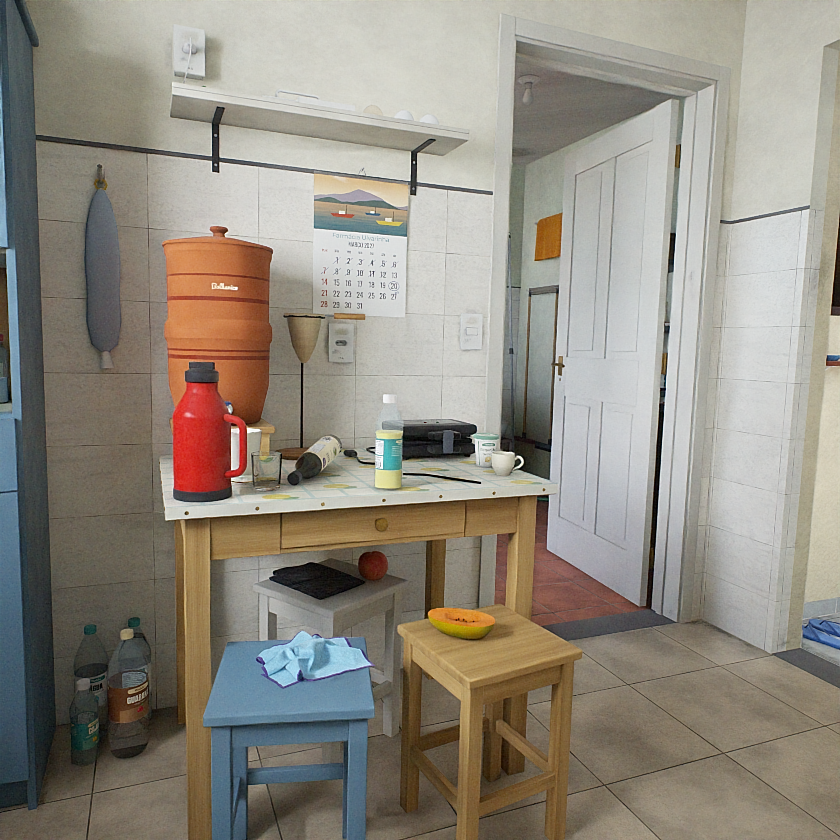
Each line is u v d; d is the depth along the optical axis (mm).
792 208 2369
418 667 1556
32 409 1605
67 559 1868
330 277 2049
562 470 3534
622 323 2999
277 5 1914
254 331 1703
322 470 1740
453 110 2146
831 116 2300
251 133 1926
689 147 2624
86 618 1904
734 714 2059
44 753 1690
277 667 1318
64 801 1596
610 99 4039
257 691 1250
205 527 1378
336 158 2024
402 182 2100
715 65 2498
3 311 1739
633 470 2920
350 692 1256
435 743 1620
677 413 2722
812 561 2806
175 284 1667
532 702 2098
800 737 1944
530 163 5461
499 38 2169
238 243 1646
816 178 2305
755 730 1974
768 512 2482
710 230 2574
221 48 1872
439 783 1457
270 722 1180
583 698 2130
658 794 1677
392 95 2067
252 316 1705
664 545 2788
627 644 2531
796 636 2524
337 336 2077
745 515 2578
